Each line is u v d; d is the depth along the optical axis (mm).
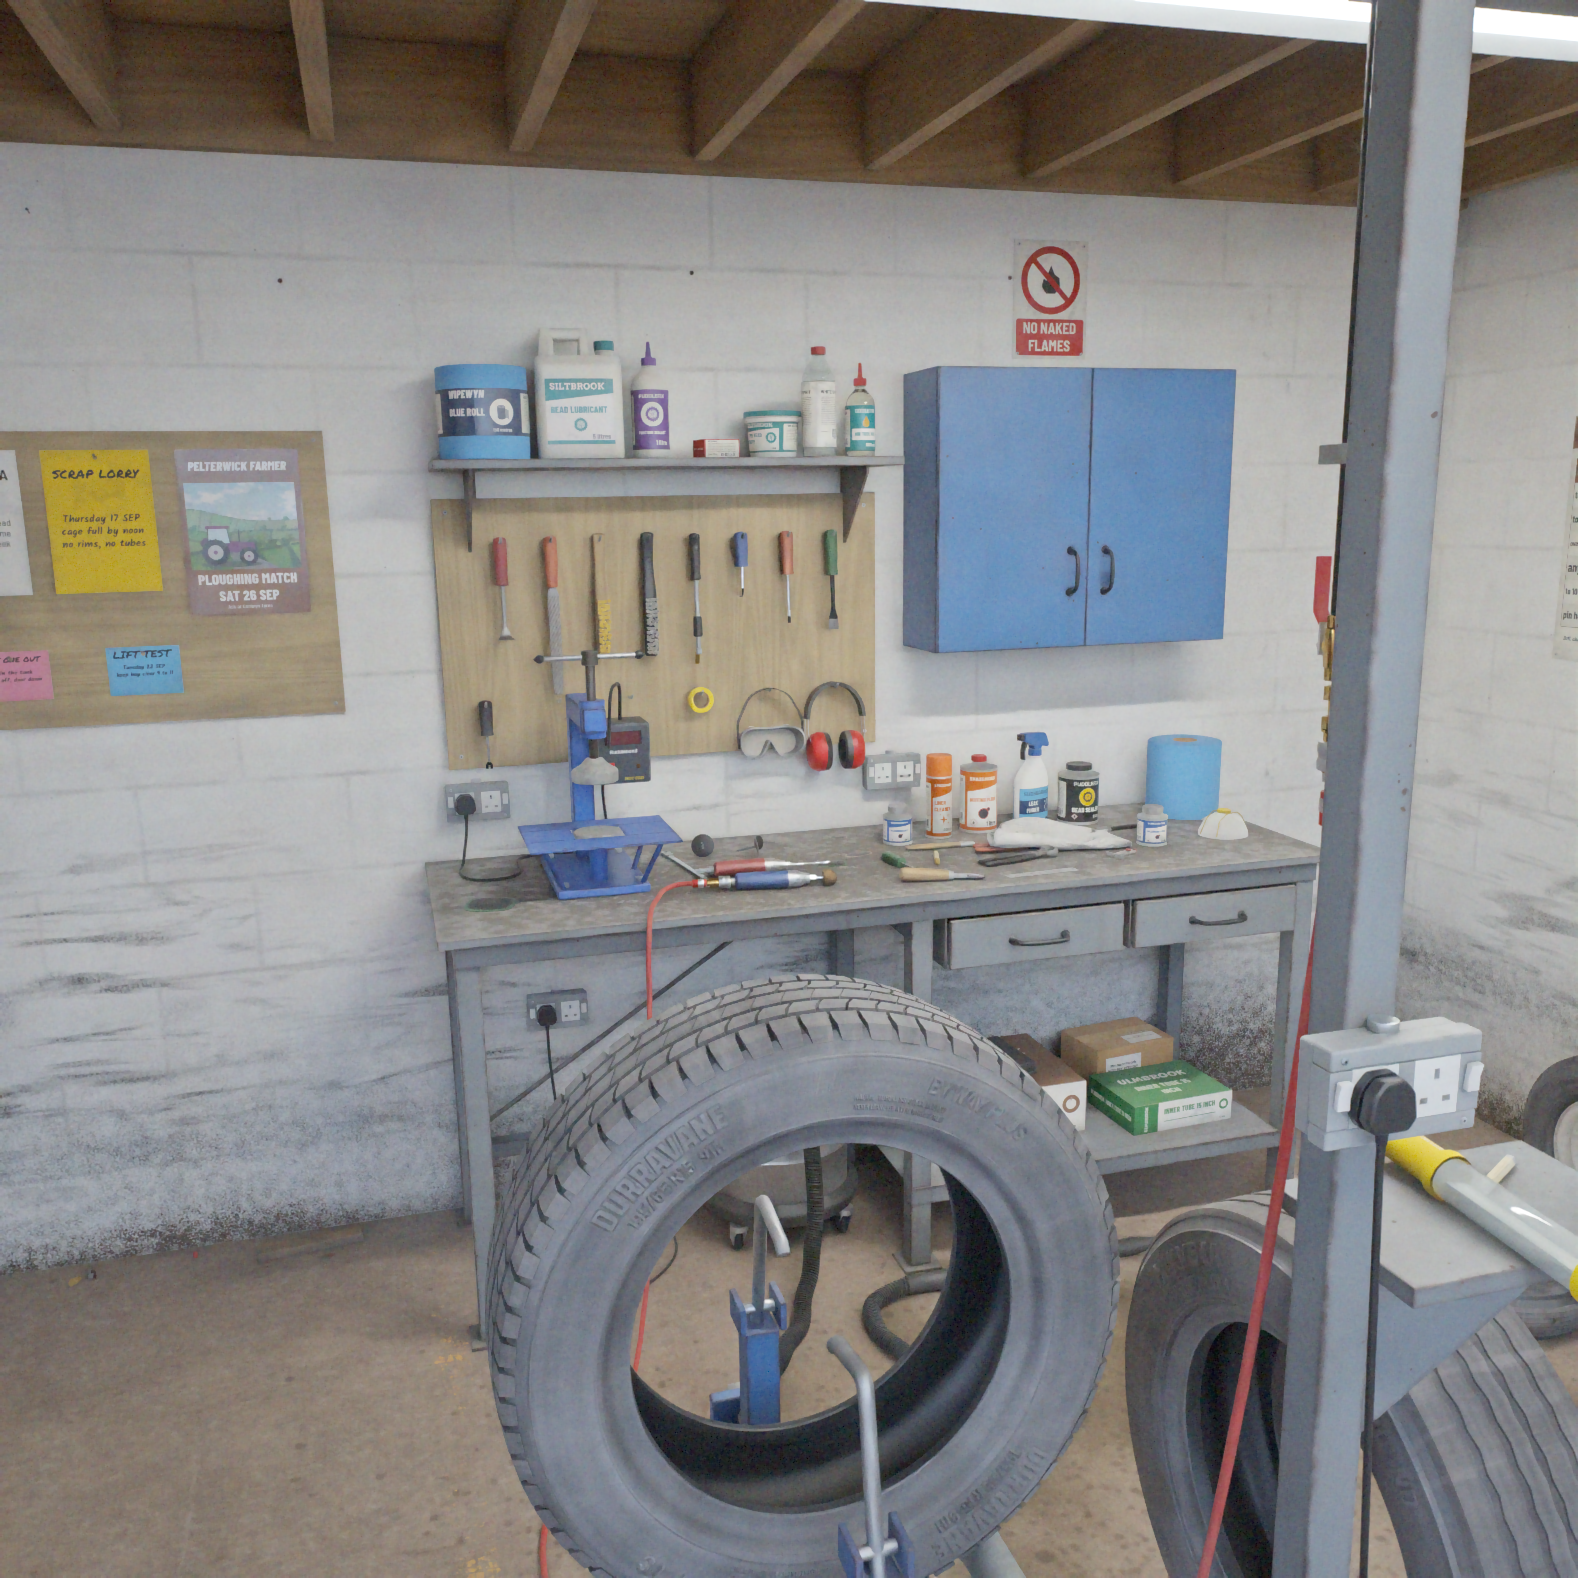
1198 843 3351
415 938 3333
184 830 3138
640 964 3506
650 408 3090
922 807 3637
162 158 2866
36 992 3119
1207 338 3599
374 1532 2392
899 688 3553
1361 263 1070
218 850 3167
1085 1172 1364
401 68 2914
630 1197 1224
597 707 2941
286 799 3187
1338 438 3765
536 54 2475
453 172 3024
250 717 3130
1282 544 3782
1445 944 3968
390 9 2722
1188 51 2646
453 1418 2688
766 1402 1614
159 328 2926
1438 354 1054
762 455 3191
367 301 3027
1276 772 3922
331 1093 3351
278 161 2926
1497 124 2967
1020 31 2433
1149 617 3453
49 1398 2770
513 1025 3444
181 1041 3228
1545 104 2845
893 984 3717
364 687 3186
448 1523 2410
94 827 3084
